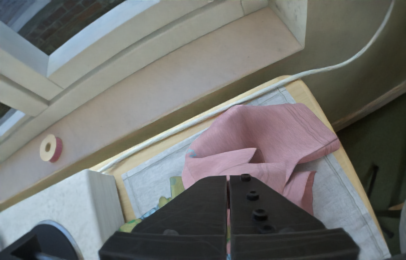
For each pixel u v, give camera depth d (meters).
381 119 1.020
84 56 0.406
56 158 0.470
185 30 0.430
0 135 0.487
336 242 0.051
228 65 0.413
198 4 0.399
